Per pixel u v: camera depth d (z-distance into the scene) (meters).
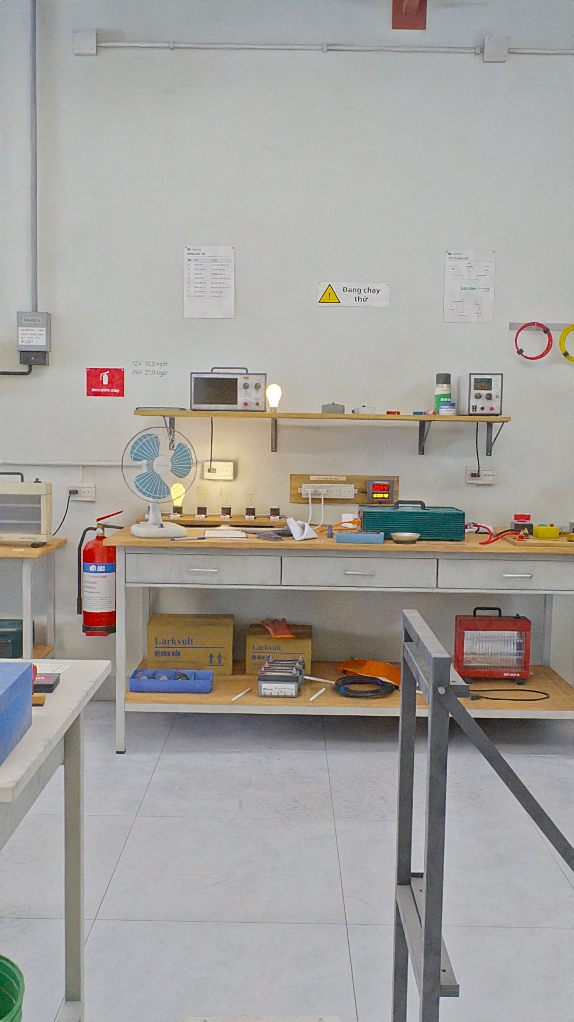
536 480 3.929
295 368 3.892
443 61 3.787
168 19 3.776
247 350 3.886
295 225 3.843
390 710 3.334
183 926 2.194
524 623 3.626
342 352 3.886
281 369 3.893
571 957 2.092
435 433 3.913
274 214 3.840
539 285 3.861
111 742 3.474
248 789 3.041
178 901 2.310
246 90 3.798
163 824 2.760
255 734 3.595
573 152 3.815
